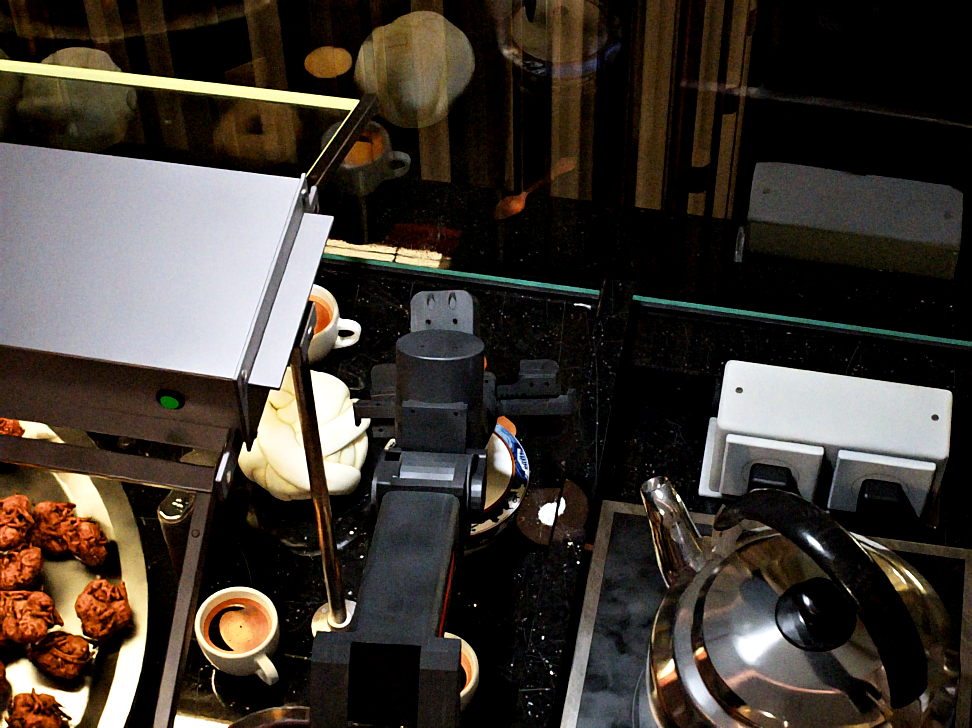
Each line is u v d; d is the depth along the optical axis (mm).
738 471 1718
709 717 1357
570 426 1746
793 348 1794
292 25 3425
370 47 3387
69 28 3435
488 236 1882
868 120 7234
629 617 1575
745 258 1861
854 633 1351
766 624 1358
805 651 1344
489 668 1601
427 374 1376
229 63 3370
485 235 1883
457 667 1129
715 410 1818
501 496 1601
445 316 1455
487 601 1639
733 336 1804
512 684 1591
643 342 1802
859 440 1673
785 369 1721
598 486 1677
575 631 1655
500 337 1808
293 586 1651
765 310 1816
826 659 1340
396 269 1850
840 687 1332
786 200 7527
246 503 1702
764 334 1805
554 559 1608
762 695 1336
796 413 1691
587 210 1900
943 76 7078
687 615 1405
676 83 2387
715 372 1779
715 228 1884
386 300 1837
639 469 1789
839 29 5054
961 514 1752
